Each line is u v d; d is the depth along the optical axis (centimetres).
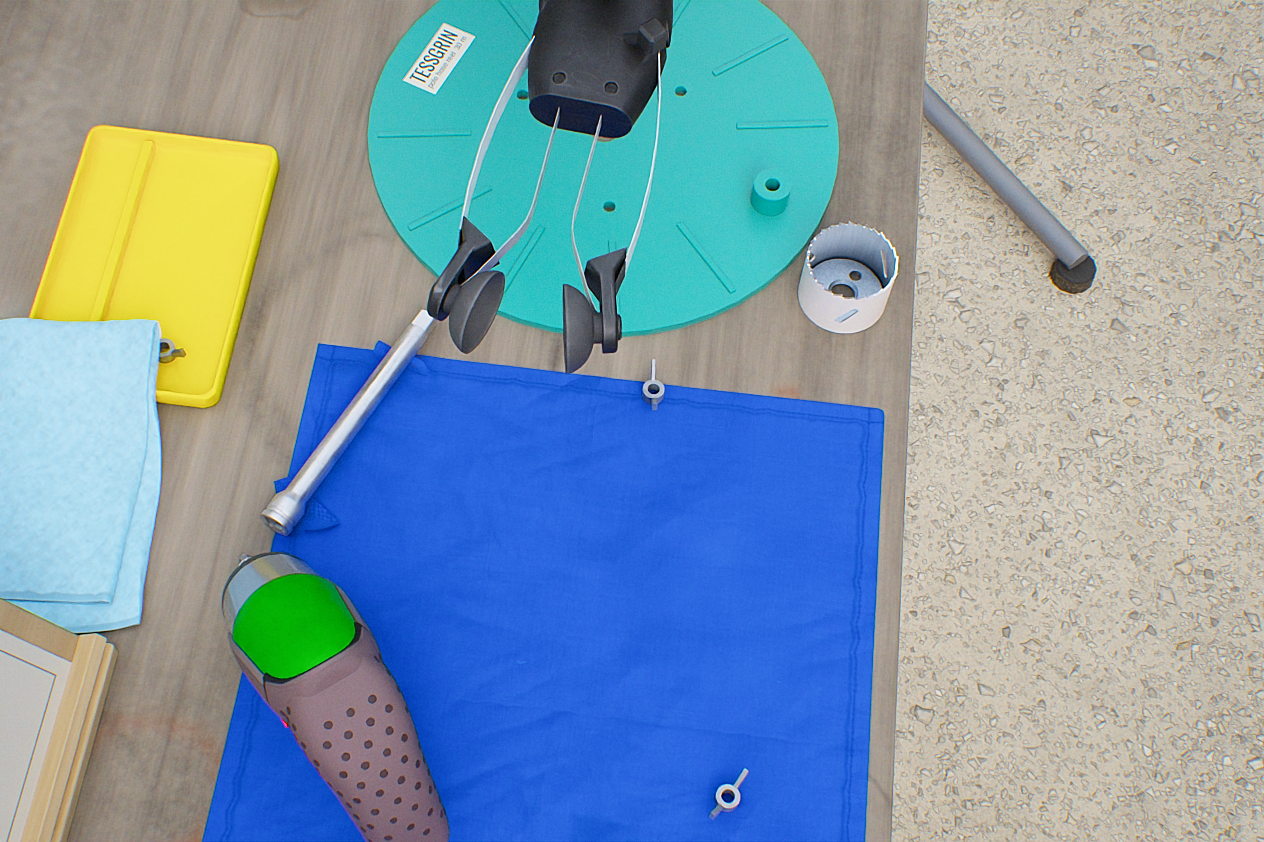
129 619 86.1
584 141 100.6
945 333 182.5
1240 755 162.3
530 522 89.8
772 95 102.7
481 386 93.4
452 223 97.6
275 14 104.9
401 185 98.7
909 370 95.1
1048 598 168.9
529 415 92.7
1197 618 168.5
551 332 95.3
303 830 82.0
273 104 101.8
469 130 100.5
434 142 100.2
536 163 99.8
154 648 86.0
